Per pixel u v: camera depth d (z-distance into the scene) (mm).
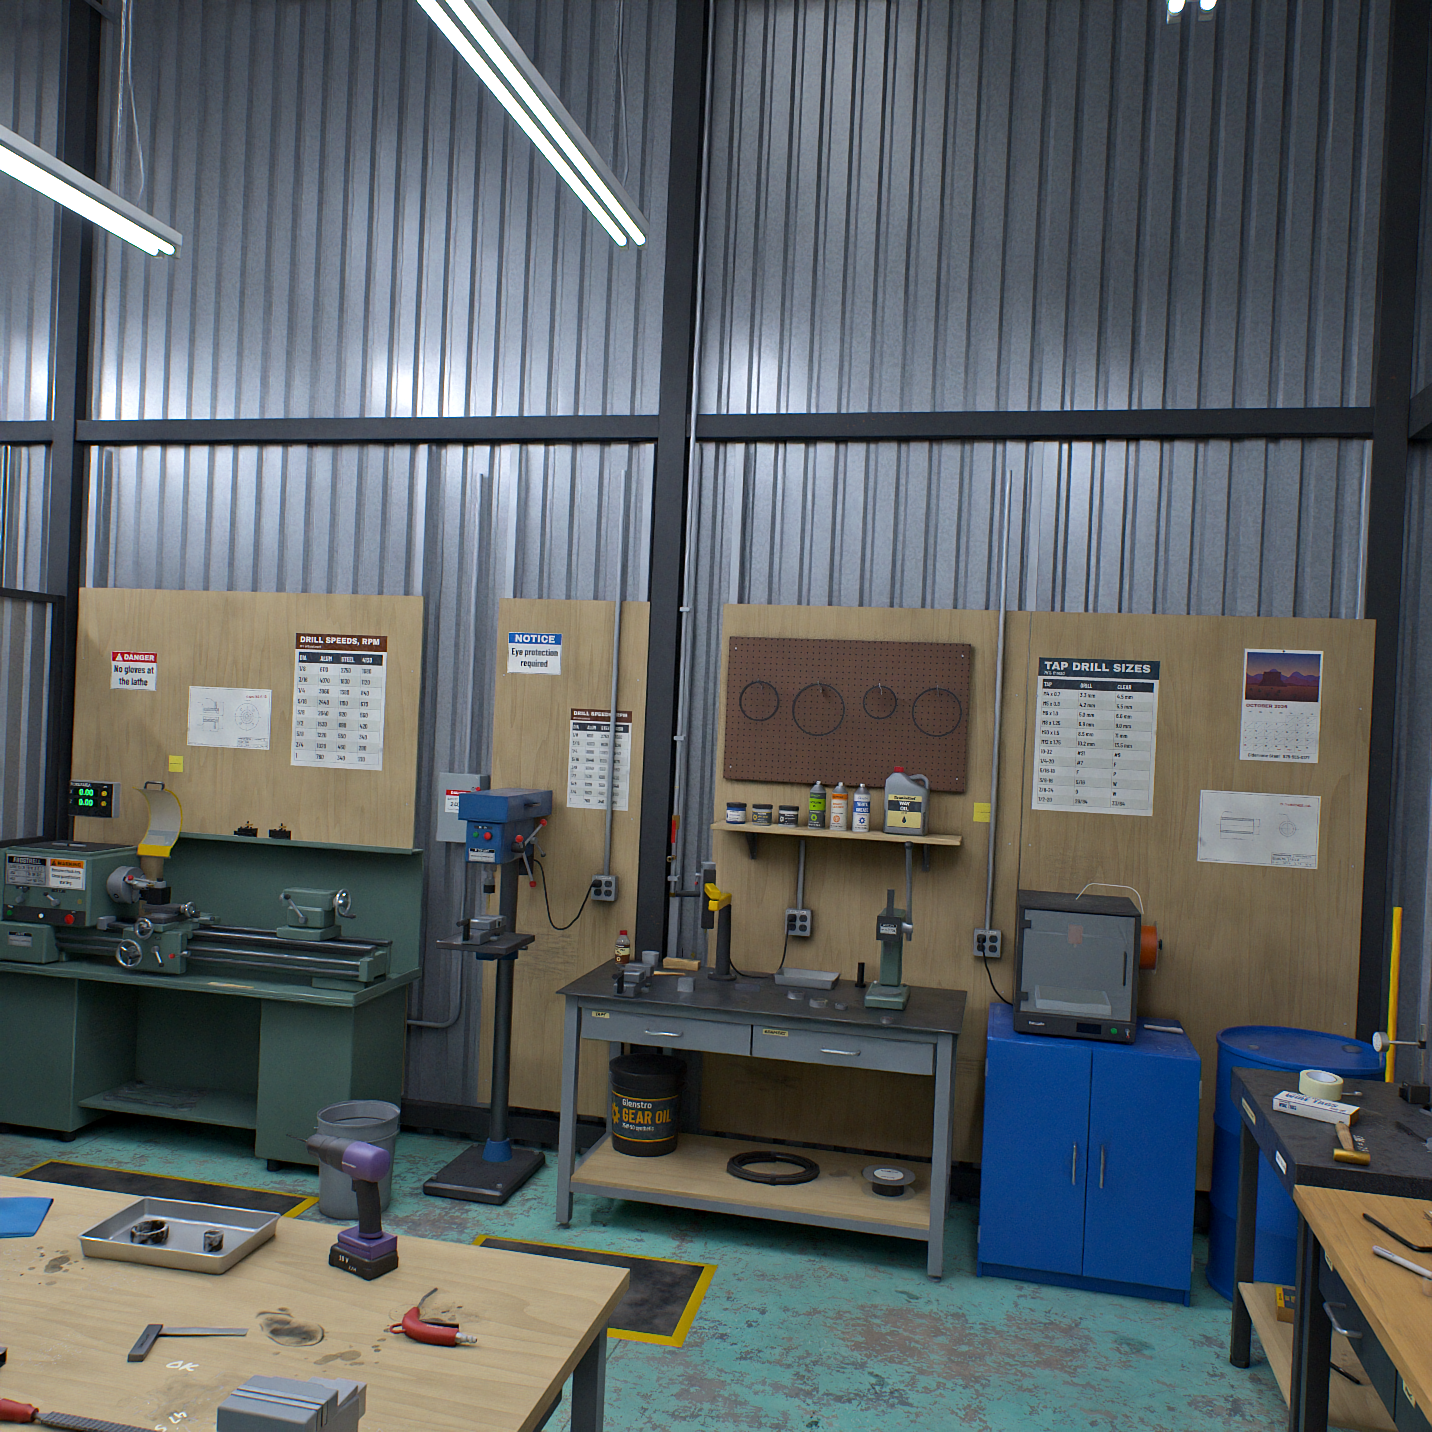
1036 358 5147
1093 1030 4472
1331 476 4874
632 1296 4203
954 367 5199
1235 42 4958
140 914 5965
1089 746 4991
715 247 5430
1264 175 4932
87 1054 5449
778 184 5369
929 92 5226
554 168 5597
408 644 5657
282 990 5170
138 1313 2156
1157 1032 4672
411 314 5752
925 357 5226
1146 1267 4345
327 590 5848
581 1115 5564
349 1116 4994
